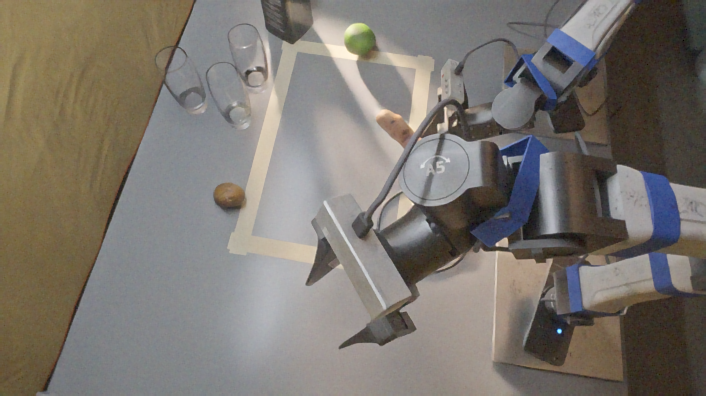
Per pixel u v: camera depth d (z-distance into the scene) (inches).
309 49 39.69
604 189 14.09
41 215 26.19
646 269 20.80
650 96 71.64
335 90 38.11
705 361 56.40
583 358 29.92
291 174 35.06
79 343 30.04
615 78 72.86
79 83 27.83
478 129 27.81
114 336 30.26
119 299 31.20
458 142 12.43
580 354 30.01
